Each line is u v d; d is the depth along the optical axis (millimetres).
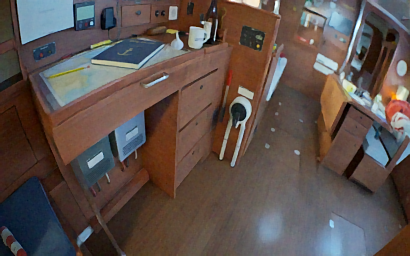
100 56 554
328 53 2694
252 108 1216
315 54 2838
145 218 1008
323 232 1111
